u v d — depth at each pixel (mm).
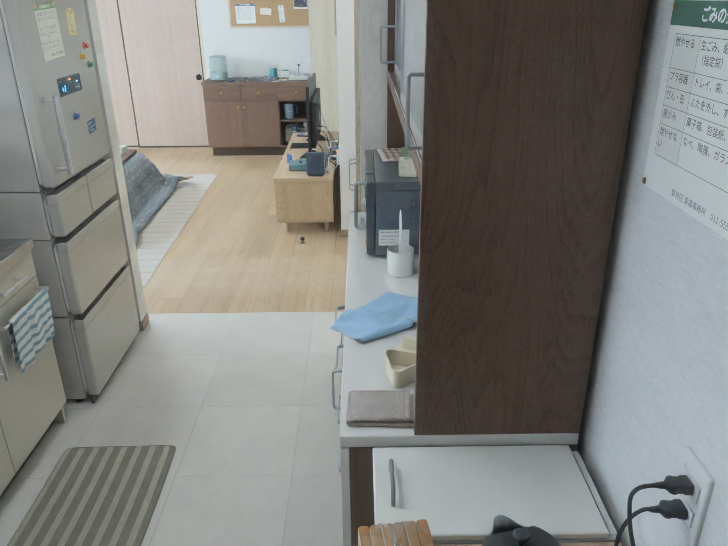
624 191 1096
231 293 3943
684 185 890
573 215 1098
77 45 2686
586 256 1129
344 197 4705
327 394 2960
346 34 4247
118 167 3193
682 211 899
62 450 2612
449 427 1276
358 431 1296
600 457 1220
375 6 2255
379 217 2058
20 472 2494
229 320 3623
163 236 4845
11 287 2254
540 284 1150
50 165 2448
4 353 2275
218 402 2908
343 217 4768
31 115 2366
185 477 2464
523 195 1082
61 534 2203
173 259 4442
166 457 2561
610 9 965
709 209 827
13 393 2330
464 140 1043
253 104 6902
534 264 1134
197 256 4489
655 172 977
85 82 2760
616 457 1143
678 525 906
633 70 1001
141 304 3505
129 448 2613
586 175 1069
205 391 2988
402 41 1629
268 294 3927
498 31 975
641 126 1027
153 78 7227
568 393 1247
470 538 1084
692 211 870
